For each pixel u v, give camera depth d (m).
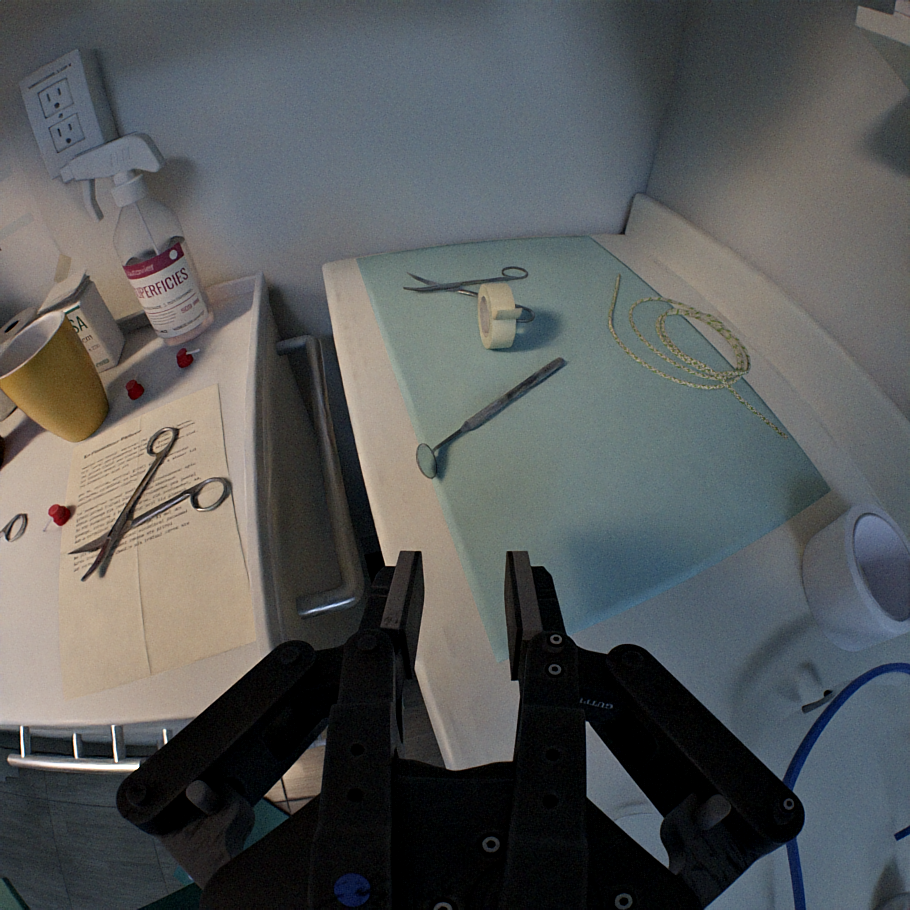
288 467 0.374
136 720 0.166
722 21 0.215
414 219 0.440
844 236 0.235
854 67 0.126
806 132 0.217
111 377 0.339
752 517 0.241
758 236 0.336
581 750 0.057
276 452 0.337
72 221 0.272
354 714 0.066
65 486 0.258
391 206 0.417
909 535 0.215
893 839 0.083
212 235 0.367
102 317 0.321
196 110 0.252
